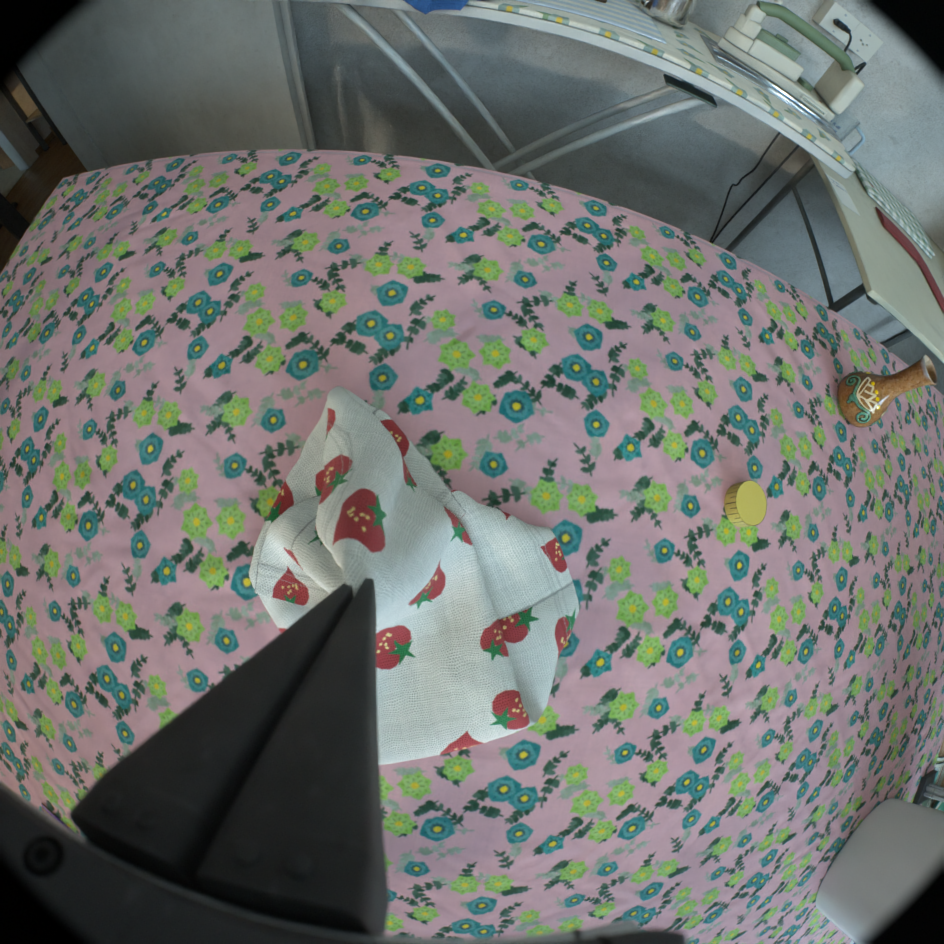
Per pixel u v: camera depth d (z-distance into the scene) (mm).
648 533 310
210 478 278
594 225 367
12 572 229
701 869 252
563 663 284
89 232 303
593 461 316
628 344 341
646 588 302
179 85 599
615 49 355
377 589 171
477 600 266
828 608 320
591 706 279
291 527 230
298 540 217
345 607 140
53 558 242
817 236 894
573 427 319
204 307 303
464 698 245
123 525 260
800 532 331
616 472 317
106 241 303
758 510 310
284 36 530
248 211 327
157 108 658
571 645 287
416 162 359
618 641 291
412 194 349
